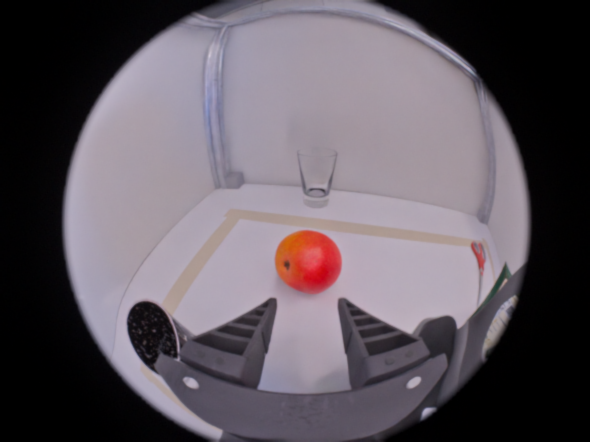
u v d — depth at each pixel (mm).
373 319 79
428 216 329
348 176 402
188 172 347
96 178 71
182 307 176
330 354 139
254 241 285
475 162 237
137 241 218
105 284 96
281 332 163
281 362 133
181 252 261
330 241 185
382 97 268
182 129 287
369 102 285
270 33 191
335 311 182
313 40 204
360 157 368
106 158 91
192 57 168
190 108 284
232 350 64
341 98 297
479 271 166
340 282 216
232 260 250
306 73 275
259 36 199
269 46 229
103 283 88
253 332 74
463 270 189
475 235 254
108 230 134
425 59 99
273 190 434
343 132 344
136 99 96
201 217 348
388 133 315
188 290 200
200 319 167
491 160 155
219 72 275
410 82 211
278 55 249
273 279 224
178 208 333
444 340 65
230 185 447
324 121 339
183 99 247
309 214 343
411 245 260
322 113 329
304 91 304
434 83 166
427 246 253
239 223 326
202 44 146
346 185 417
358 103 294
